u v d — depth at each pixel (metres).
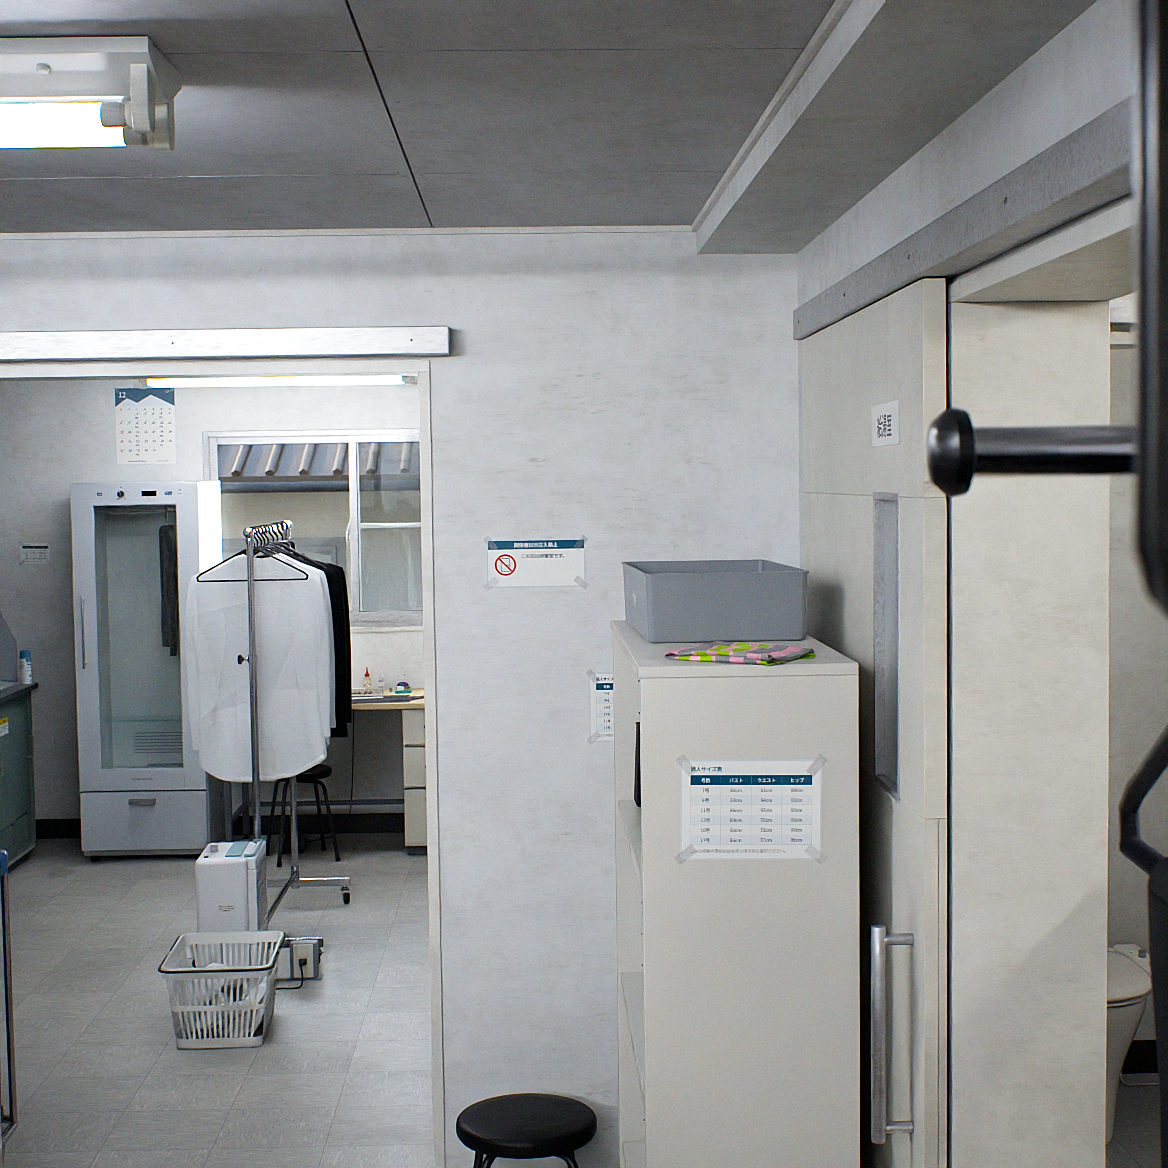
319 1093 5.378
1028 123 2.159
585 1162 4.128
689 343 4.025
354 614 9.340
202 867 6.304
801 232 3.674
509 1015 4.103
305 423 9.254
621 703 3.681
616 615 4.056
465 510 4.032
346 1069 5.597
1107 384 2.556
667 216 3.862
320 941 6.777
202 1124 5.126
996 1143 2.616
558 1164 4.127
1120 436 0.688
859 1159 2.829
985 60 2.160
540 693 4.061
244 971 5.763
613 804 4.081
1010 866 2.593
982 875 2.592
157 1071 5.597
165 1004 6.322
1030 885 2.595
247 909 6.331
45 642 9.279
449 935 4.087
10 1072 4.794
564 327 4.015
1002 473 0.690
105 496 8.605
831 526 3.337
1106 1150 4.827
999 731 2.581
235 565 6.788
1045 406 2.555
